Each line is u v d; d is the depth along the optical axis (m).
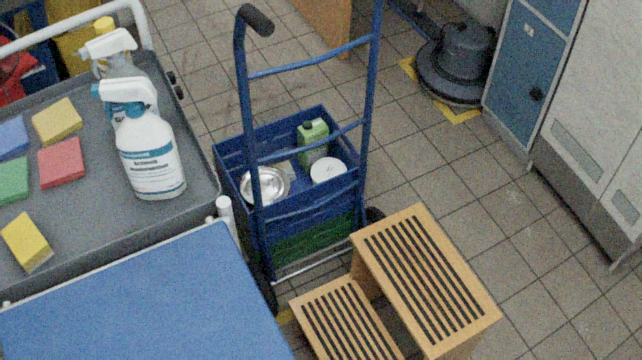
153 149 0.854
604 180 1.744
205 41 2.674
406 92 2.452
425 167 2.191
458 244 1.974
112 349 0.752
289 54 2.606
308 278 1.894
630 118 1.532
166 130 0.856
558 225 2.020
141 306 0.797
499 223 2.029
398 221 1.488
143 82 0.777
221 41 2.672
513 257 1.938
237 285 0.822
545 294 1.841
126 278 0.825
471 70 2.340
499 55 2.047
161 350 0.755
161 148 0.859
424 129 2.316
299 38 2.682
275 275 1.748
